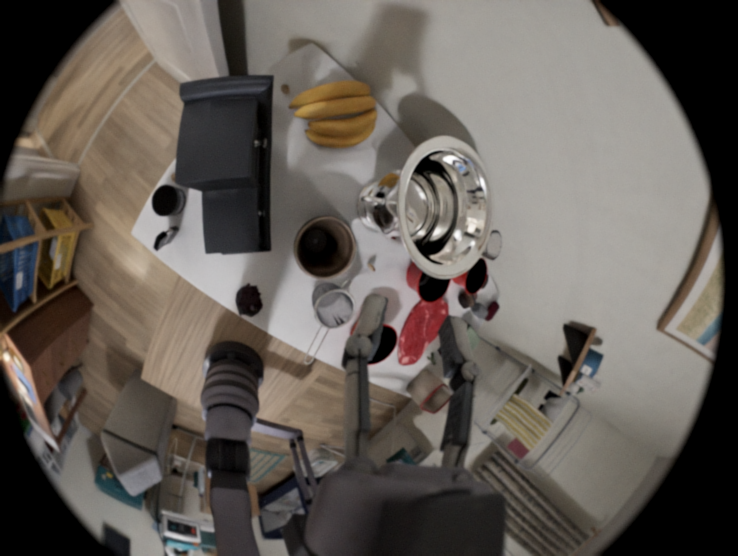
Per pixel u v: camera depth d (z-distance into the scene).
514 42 0.110
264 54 0.398
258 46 0.363
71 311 0.464
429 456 1.569
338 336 0.548
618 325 0.292
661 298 0.120
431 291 0.569
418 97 0.334
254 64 0.467
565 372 0.677
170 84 0.554
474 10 0.097
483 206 0.309
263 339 0.606
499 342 1.527
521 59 0.128
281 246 0.426
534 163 0.273
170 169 0.282
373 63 0.304
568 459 0.679
